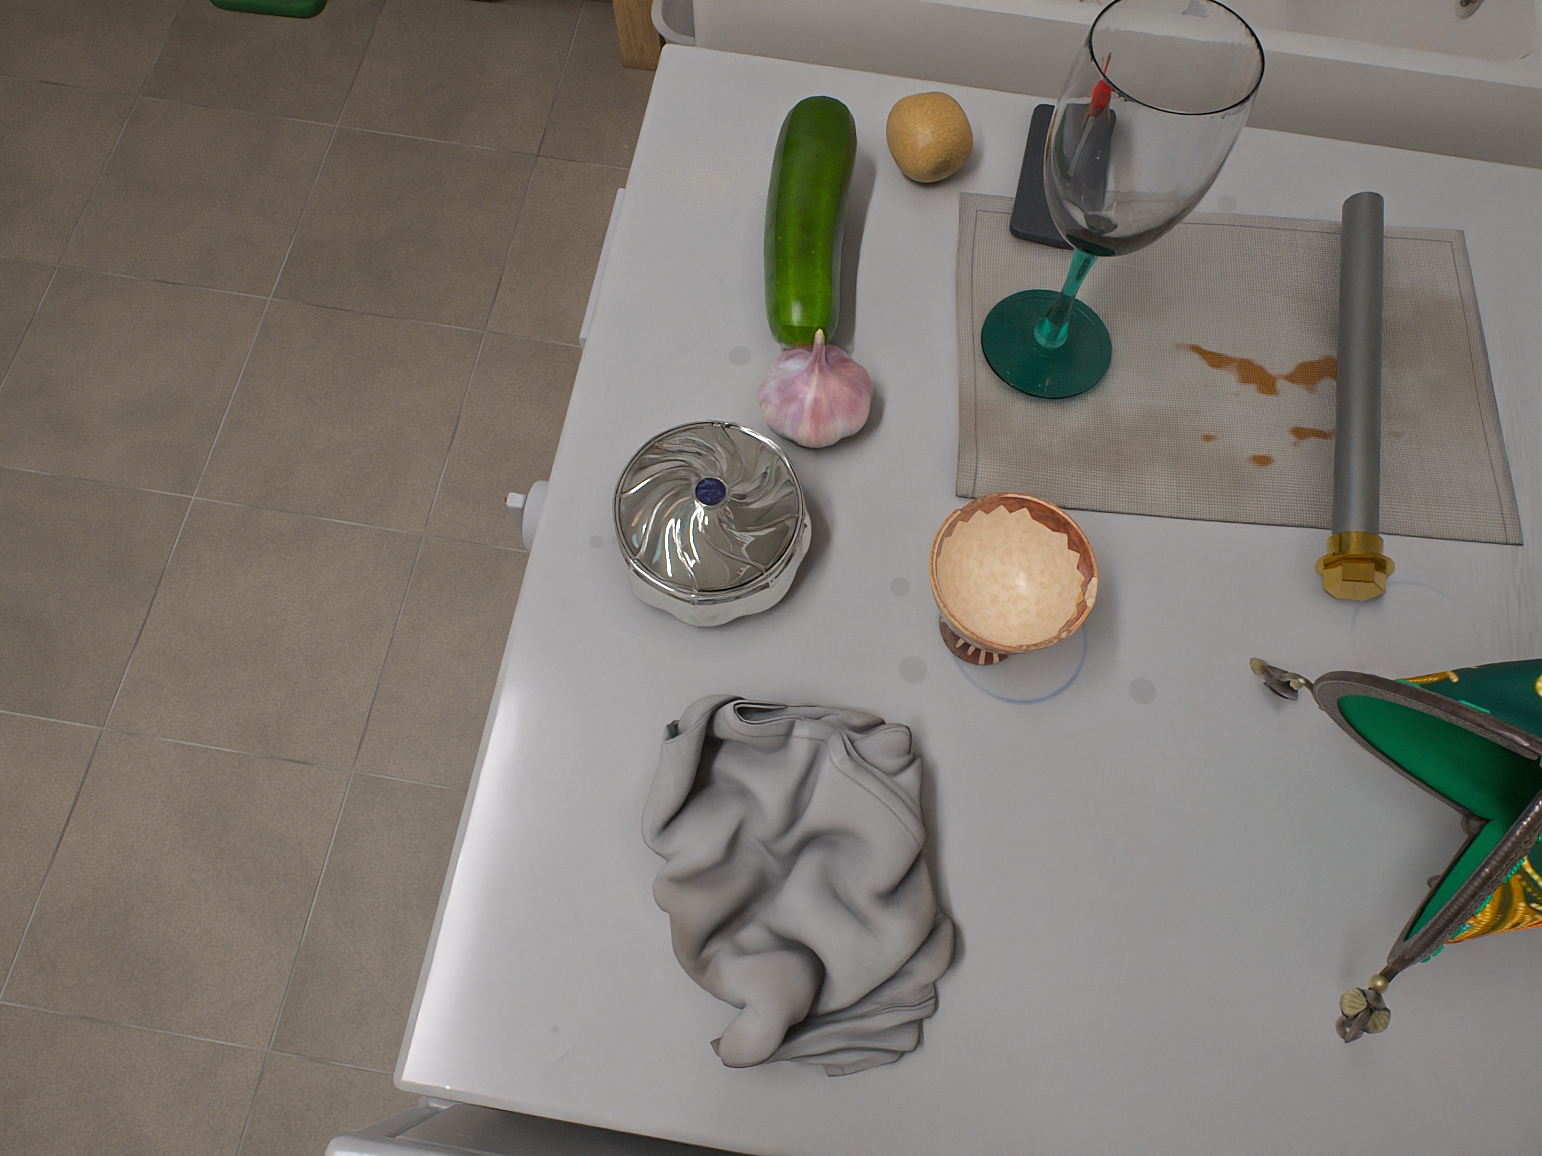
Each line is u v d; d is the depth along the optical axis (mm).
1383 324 581
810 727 456
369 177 1637
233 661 1373
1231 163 619
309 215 1611
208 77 1697
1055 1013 460
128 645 1377
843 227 565
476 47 1730
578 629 514
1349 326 555
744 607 496
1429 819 491
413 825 1307
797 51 666
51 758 1326
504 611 1403
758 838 457
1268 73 625
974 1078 450
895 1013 440
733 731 450
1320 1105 449
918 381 565
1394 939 473
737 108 625
